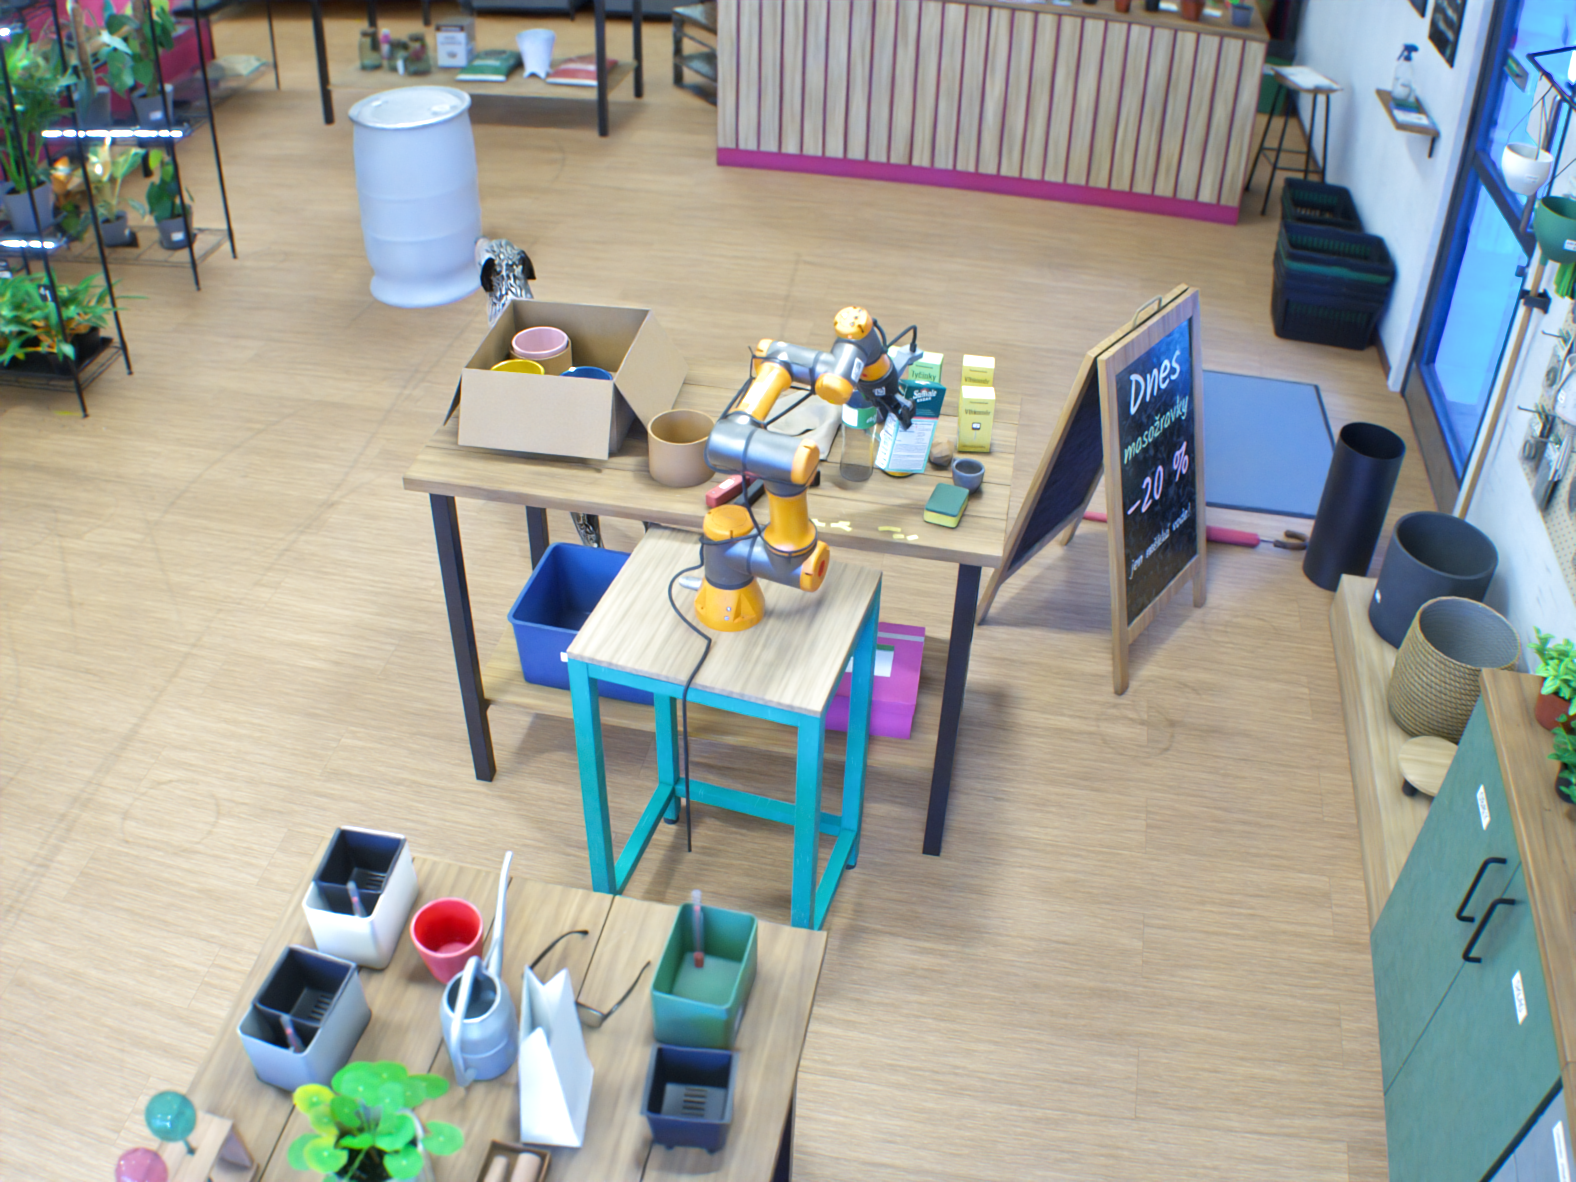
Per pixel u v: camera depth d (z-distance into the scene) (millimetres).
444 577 3006
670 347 3064
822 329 5218
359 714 3560
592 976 2054
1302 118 7274
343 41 8212
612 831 3280
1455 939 2383
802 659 2505
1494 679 2430
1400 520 3586
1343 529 3917
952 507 2720
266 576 3997
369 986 2017
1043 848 3264
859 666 2823
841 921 3088
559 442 2835
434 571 4034
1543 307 3429
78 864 3109
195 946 2948
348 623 3842
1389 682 3498
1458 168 4440
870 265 5661
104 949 2919
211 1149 1650
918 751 3175
